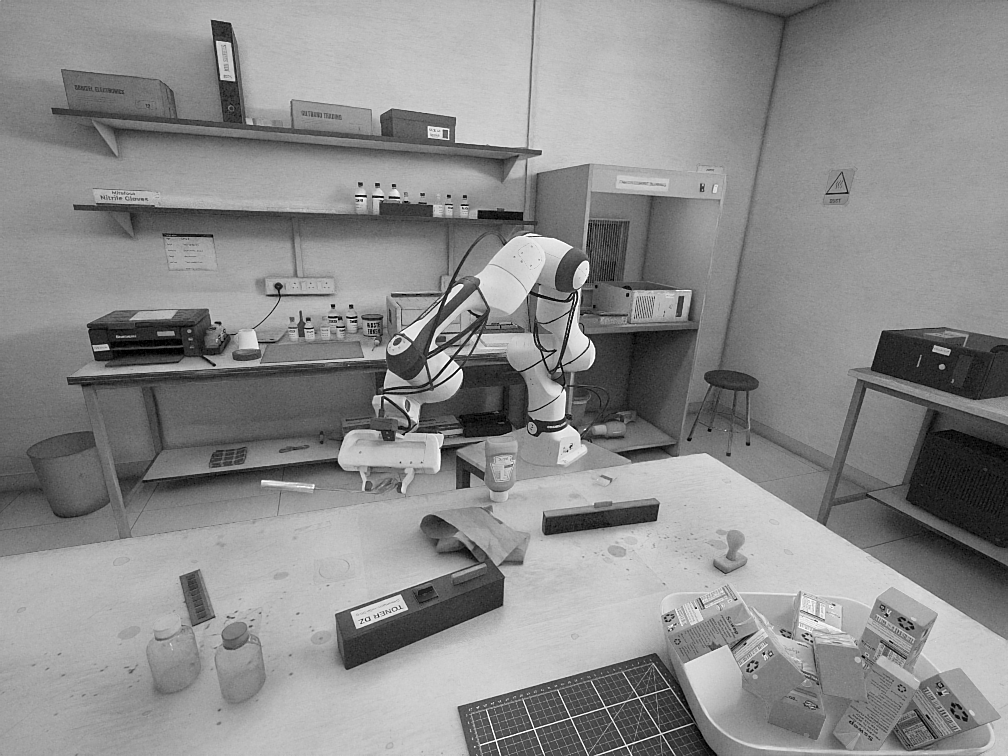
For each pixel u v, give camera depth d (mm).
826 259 2815
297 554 891
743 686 649
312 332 2353
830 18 2690
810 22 2799
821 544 975
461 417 2919
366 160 2435
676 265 2835
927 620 587
